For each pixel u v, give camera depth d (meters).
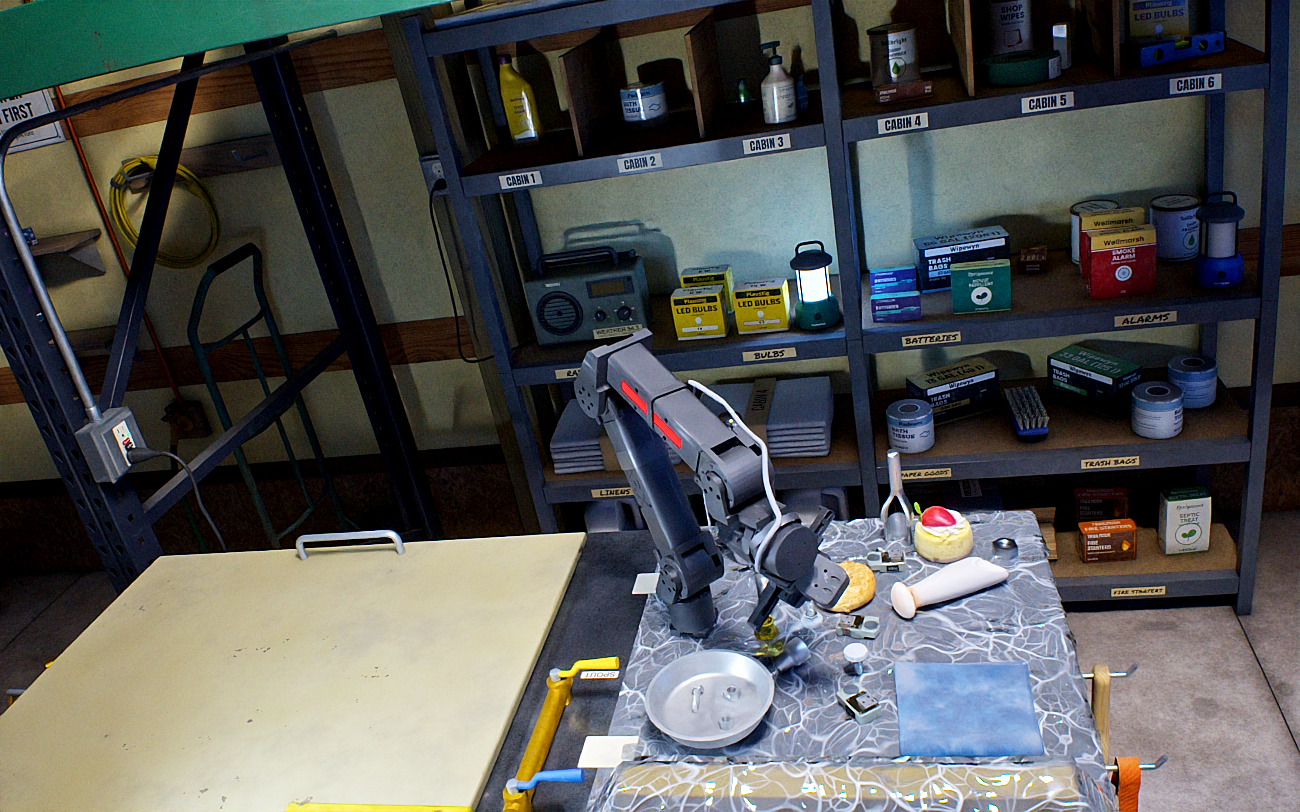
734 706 1.202
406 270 2.999
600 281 2.534
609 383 1.259
